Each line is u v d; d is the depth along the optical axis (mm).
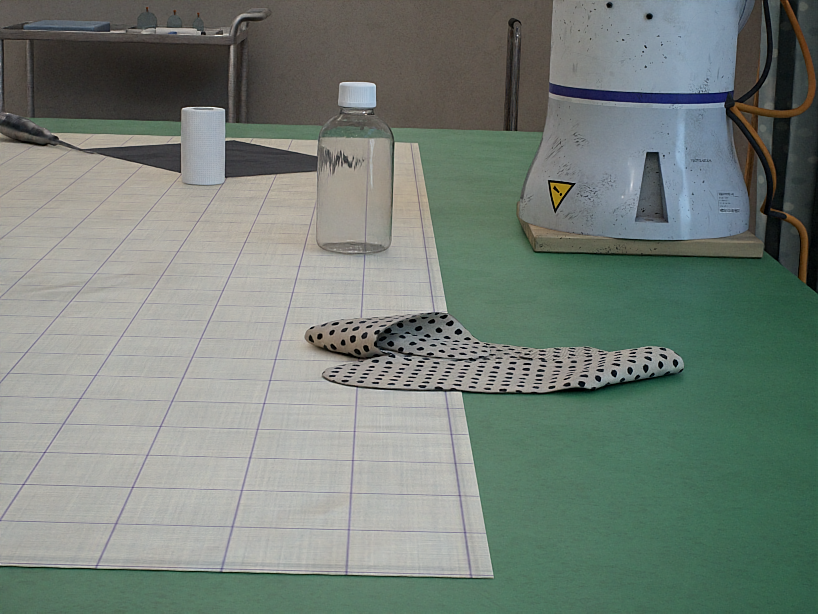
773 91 3370
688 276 1316
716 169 1411
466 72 5208
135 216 1512
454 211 1601
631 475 812
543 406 930
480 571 679
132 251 1344
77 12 5151
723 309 1198
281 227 1478
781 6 3436
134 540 702
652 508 765
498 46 5192
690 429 894
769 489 797
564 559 698
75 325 1084
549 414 914
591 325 1134
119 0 5145
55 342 1038
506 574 679
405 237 1446
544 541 718
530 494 780
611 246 1395
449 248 1405
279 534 715
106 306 1142
